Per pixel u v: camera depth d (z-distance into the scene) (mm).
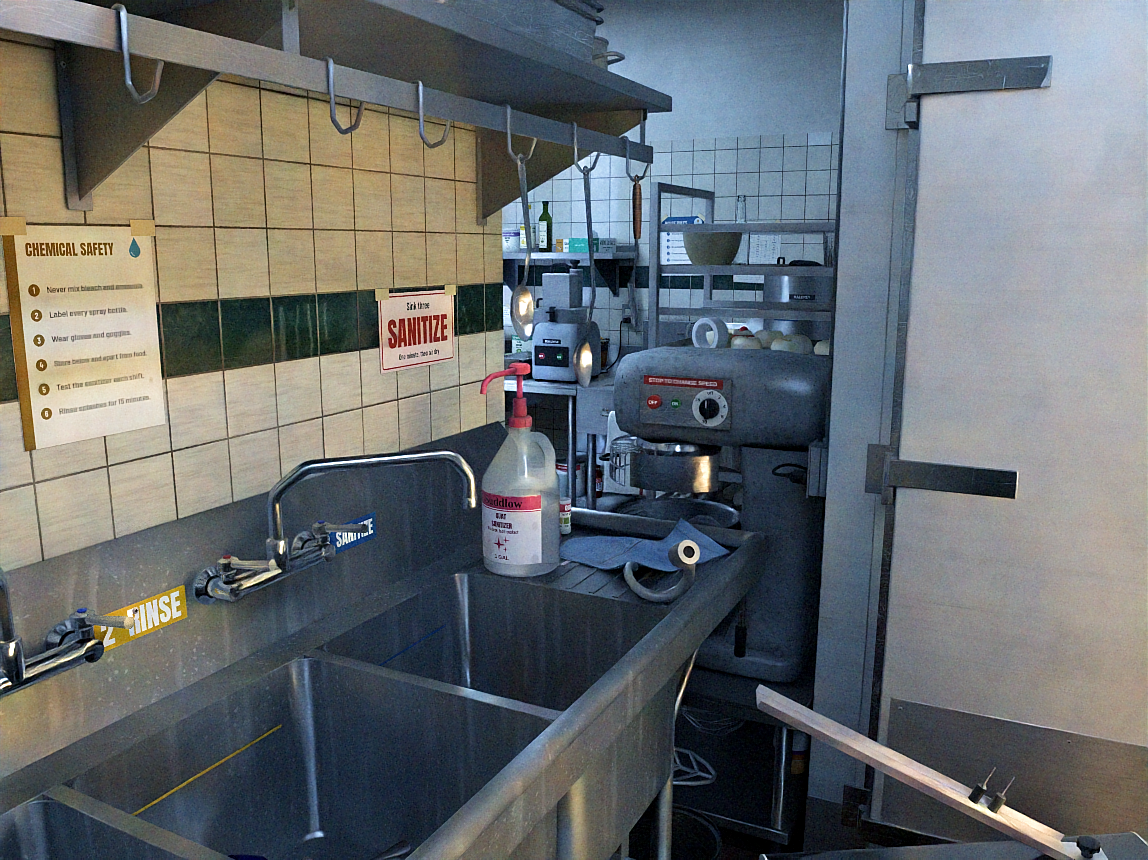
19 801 1020
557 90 1598
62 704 1157
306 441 1595
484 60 1343
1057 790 1672
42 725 1133
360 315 1692
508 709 1251
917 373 1666
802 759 2364
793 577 2198
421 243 1837
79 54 1125
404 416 1838
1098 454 1551
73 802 1021
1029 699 1671
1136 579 1556
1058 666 1638
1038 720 1669
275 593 1486
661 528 1980
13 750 1093
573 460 4111
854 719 1939
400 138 1748
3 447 1114
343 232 1631
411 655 1671
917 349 1659
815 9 3989
